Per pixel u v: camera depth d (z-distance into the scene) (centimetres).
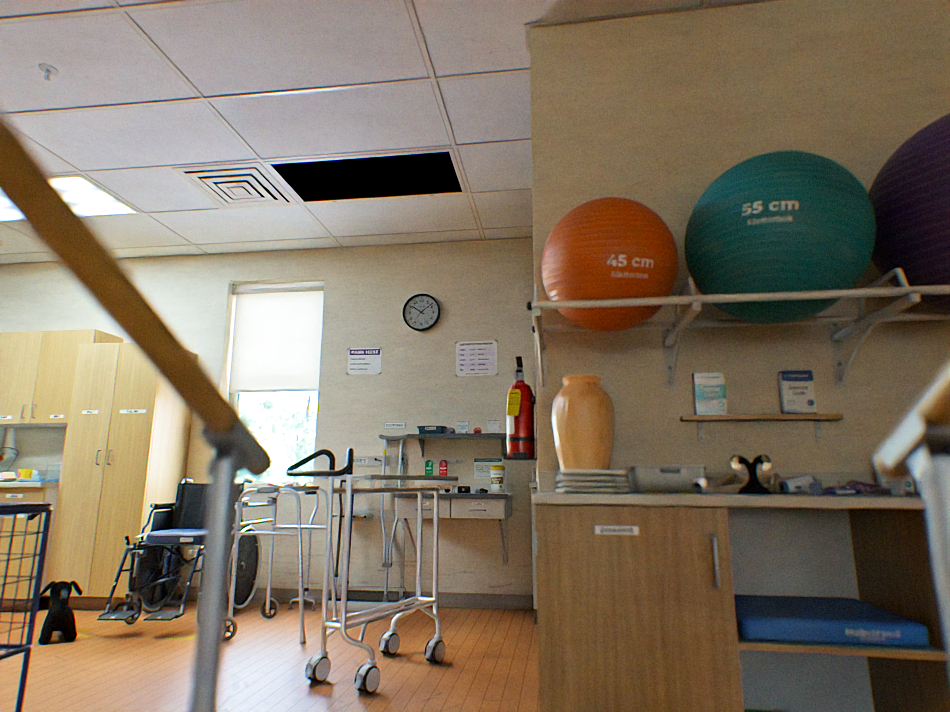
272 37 275.0
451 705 250.2
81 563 443.1
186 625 391.2
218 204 436.8
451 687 272.0
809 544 209.6
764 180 180.3
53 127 346.3
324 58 288.1
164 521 435.8
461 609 438.7
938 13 243.0
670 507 171.8
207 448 498.2
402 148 364.2
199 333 520.0
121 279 57.8
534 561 396.0
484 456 464.8
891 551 183.6
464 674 290.4
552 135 256.4
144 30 271.9
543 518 176.1
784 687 202.3
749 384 225.2
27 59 291.7
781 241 175.5
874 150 235.8
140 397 462.8
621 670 165.4
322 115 332.3
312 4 256.2
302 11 260.0
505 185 408.9
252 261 526.5
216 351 514.4
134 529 442.5
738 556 211.9
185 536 402.0
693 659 163.5
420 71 296.7
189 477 495.4
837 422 218.4
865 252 179.7
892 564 183.3
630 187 246.9
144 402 461.5
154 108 327.6
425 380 483.4
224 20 265.4
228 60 290.2
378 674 268.9
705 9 257.7
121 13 261.9
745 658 205.5
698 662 163.2
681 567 168.3
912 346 219.9
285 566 469.9
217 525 75.8
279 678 284.8
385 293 503.0
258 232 487.2
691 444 223.9
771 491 191.5
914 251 185.1
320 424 488.5
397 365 489.2
